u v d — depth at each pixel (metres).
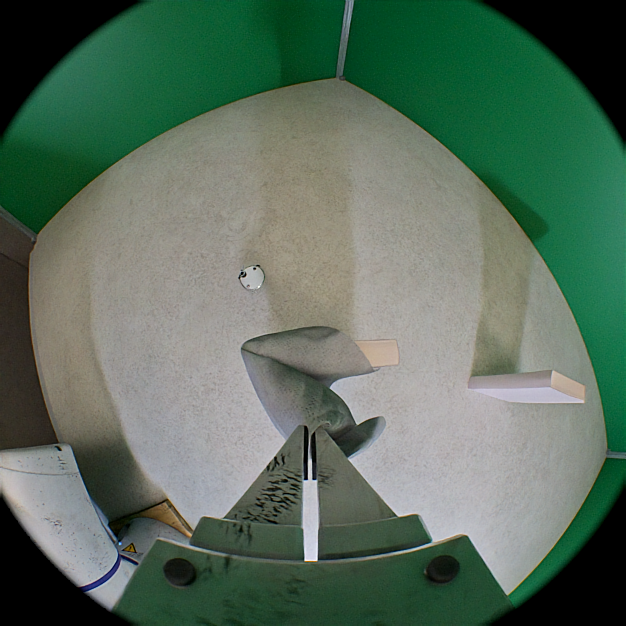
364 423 0.166
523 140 0.334
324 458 0.084
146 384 0.353
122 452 0.315
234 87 0.523
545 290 0.449
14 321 0.825
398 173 0.502
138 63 0.270
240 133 0.521
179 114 0.505
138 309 0.387
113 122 0.378
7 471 0.061
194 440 0.336
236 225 0.439
